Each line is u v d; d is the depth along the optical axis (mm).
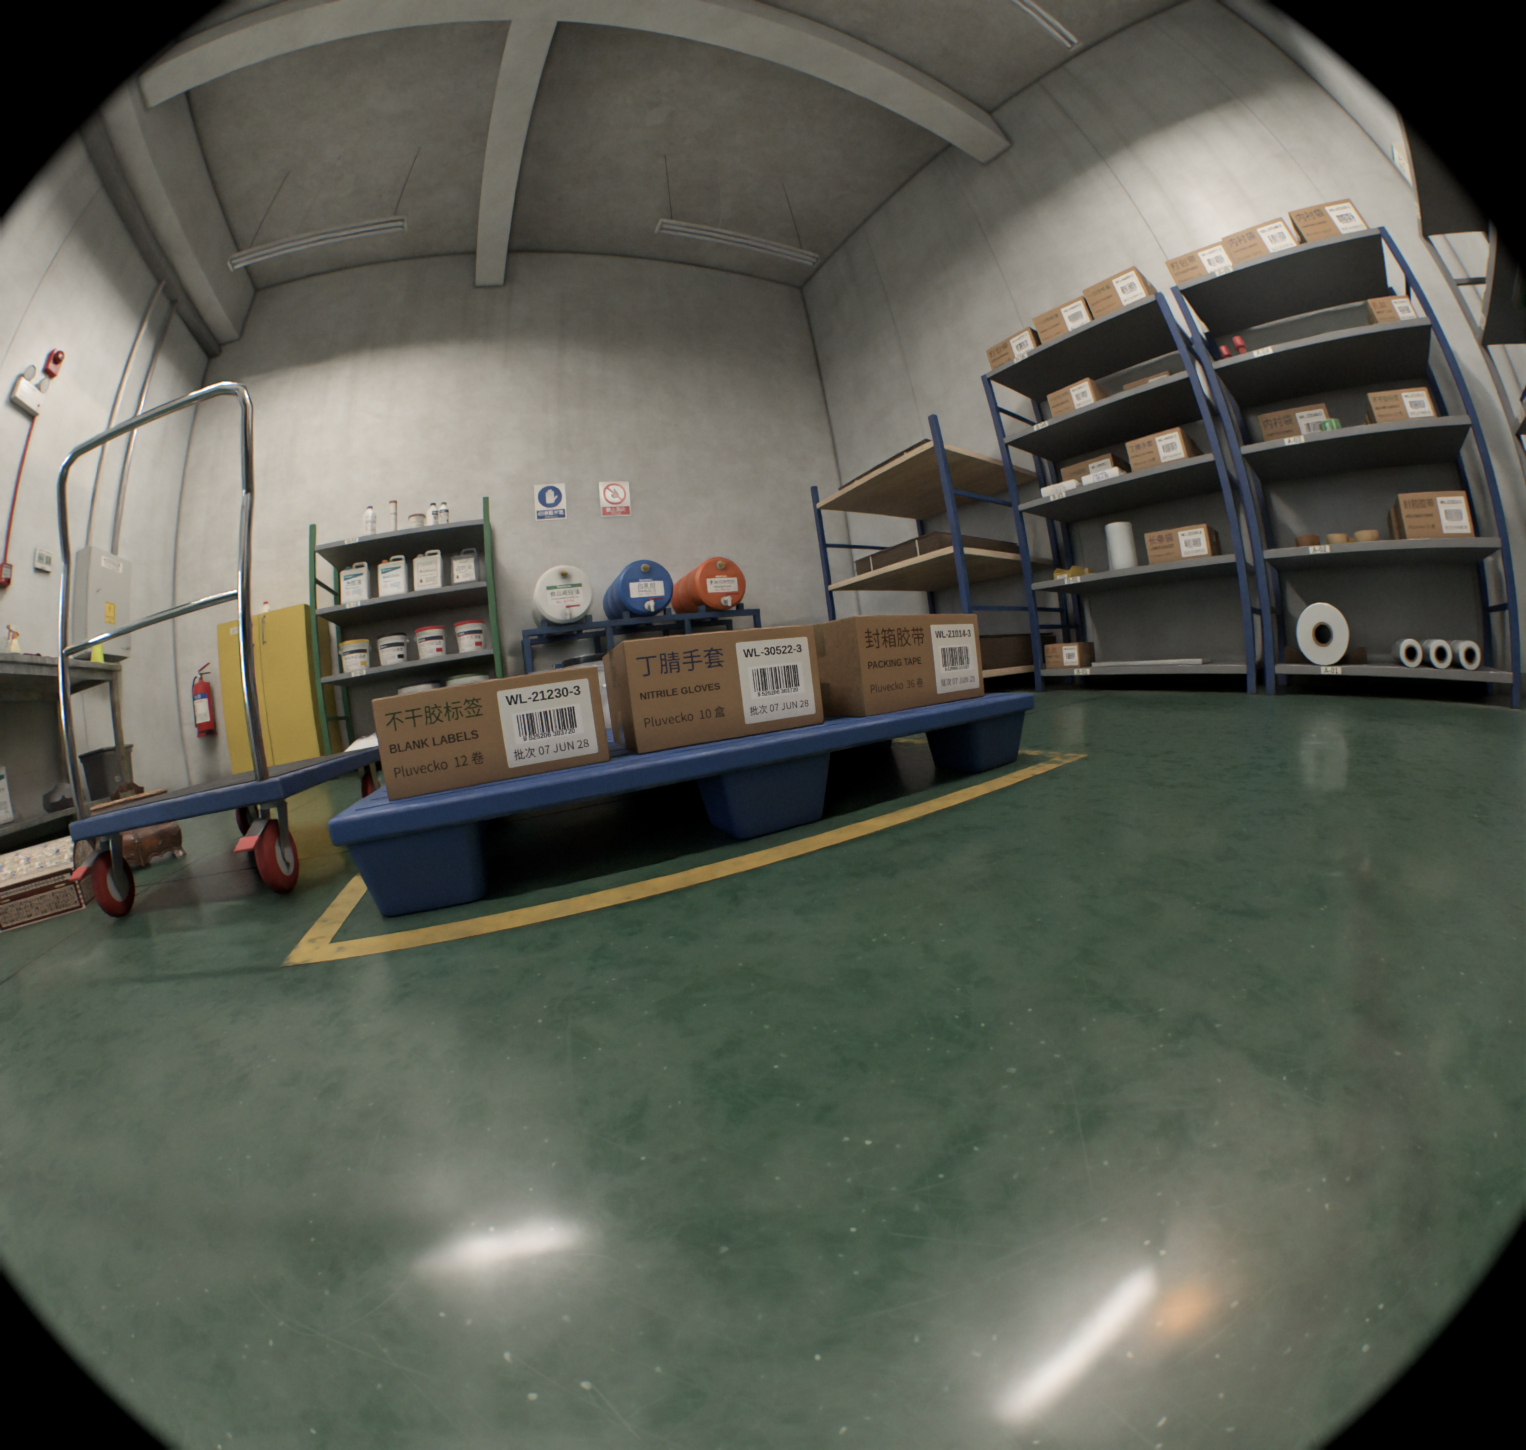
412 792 562
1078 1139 167
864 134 1965
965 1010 293
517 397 3190
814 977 367
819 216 3005
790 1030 306
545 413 3303
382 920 518
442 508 2661
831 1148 203
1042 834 572
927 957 367
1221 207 817
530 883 632
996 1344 81
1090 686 2493
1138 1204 117
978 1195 155
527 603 3421
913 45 991
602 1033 317
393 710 545
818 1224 158
